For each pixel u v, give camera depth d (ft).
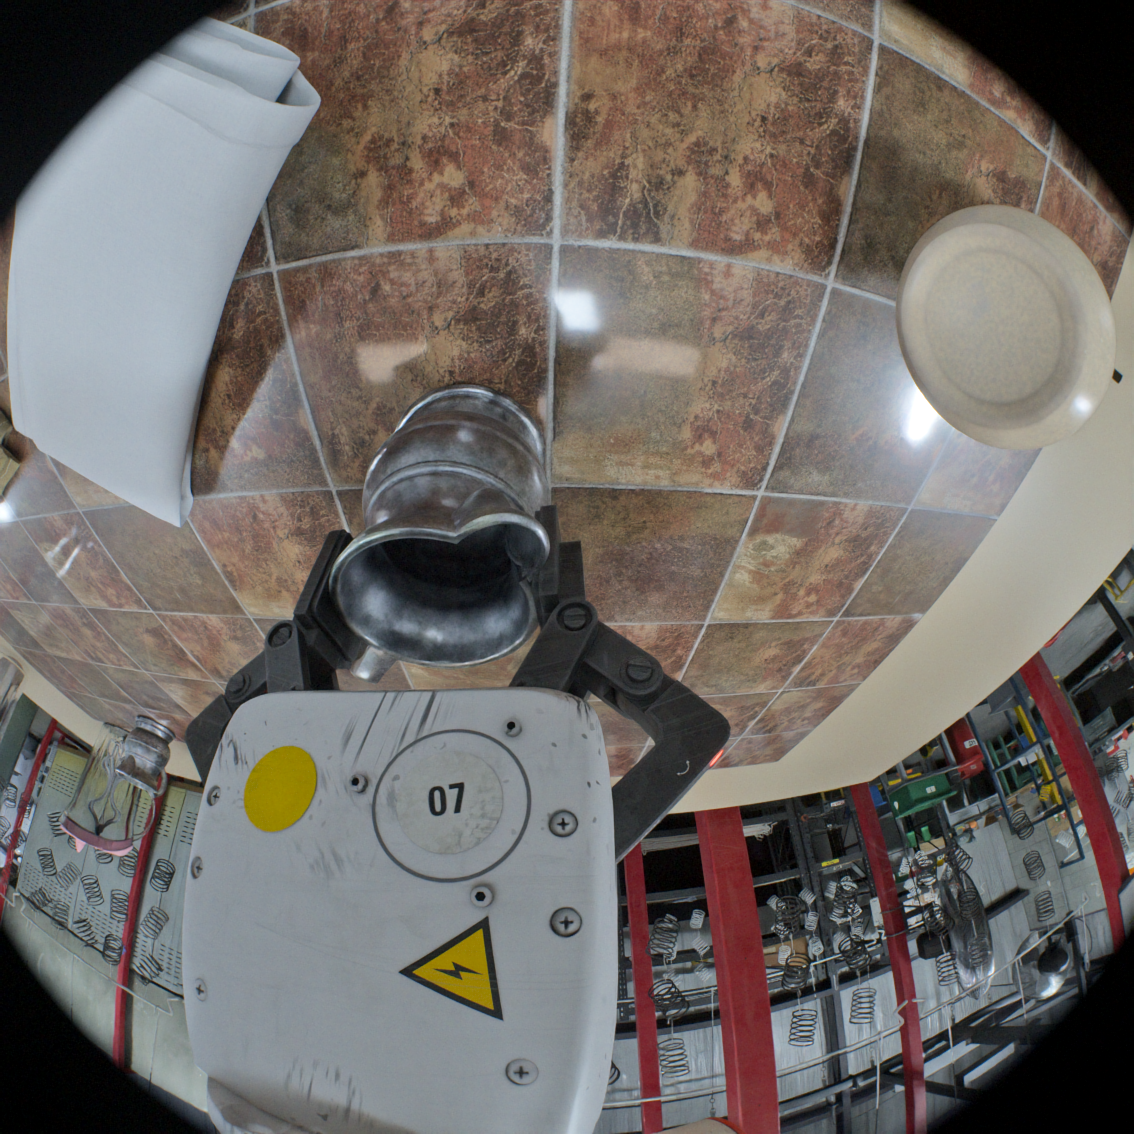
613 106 0.319
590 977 0.184
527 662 0.352
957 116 0.240
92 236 0.198
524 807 0.248
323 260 0.425
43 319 0.238
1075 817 8.782
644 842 12.633
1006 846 12.077
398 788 0.256
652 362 0.559
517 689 0.315
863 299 0.470
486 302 0.492
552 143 0.352
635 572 0.861
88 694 1.363
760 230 0.420
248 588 0.855
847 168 0.342
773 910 12.435
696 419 0.624
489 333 0.522
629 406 0.608
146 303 0.269
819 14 0.192
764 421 0.624
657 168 0.374
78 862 5.213
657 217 0.418
